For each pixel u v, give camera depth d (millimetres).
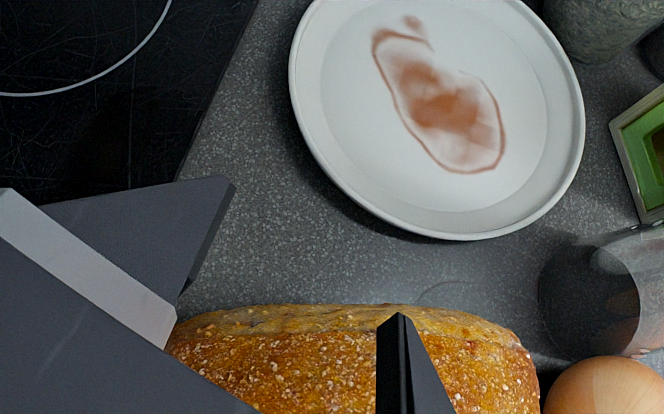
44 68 327
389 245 338
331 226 335
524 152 370
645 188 371
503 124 374
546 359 333
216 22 358
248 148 341
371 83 365
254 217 328
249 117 348
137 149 322
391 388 111
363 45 373
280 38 370
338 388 217
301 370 223
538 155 371
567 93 383
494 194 355
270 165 340
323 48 365
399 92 366
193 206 99
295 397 214
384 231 340
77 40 337
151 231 86
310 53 358
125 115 327
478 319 273
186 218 95
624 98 411
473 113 371
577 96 375
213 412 55
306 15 353
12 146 308
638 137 371
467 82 379
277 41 369
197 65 346
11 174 303
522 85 388
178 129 330
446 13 395
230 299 311
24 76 323
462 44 389
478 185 355
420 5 393
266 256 322
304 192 339
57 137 315
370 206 319
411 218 332
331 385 218
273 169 340
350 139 349
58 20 339
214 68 347
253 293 314
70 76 328
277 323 246
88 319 52
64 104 322
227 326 247
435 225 333
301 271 323
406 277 333
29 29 333
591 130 394
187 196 100
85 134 318
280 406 212
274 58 364
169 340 250
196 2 361
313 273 324
